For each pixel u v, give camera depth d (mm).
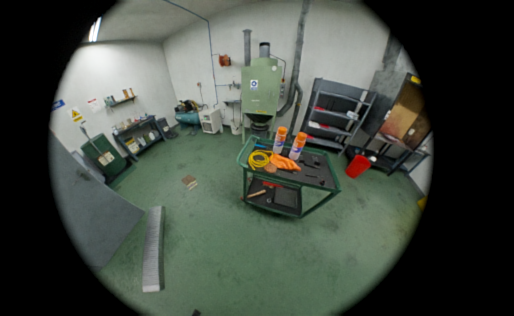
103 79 1126
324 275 533
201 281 599
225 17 1312
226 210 1219
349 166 1440
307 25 1017
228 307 427
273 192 1263
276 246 855
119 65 1310
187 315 330
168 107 3015
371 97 1090
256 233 984
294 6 875
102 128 1393
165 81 2604
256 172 714
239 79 2121
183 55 2111
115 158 1488
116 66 1262
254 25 1305
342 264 554
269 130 2691
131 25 848
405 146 855
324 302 339
